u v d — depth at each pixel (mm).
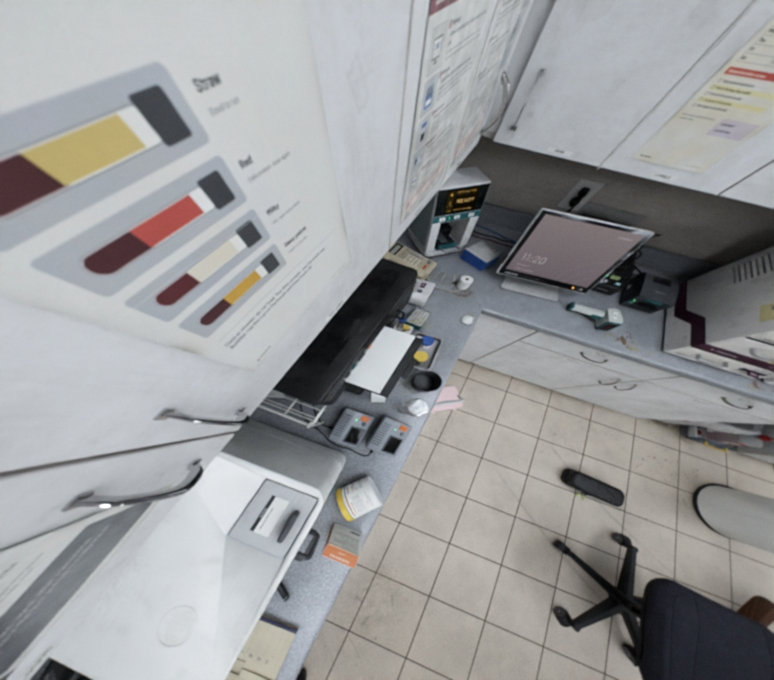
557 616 1179
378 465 682
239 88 108
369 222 307
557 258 824
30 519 132
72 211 85
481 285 980
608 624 1207
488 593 1235
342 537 566
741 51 392
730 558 1351
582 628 1121
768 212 767
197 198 117
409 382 790
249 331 207
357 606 1190
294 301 245
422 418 743
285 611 546
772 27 366
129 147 88
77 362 112
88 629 298
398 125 243
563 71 476
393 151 263
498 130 598
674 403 1163
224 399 235
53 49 66
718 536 1391
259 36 105
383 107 207
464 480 1449
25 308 89
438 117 315
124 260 105
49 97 69
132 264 109
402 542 1307
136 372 140
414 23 185
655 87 455
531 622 1196
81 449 136
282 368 315
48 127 72
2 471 109
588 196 898
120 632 298
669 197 820
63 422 120
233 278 162
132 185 95
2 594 140
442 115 324
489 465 1491
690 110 466
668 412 1289
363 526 620
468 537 1330
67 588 183
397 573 1250
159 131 93
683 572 1312
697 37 394
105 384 128
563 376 1326
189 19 85
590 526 1381
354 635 1146
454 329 885
